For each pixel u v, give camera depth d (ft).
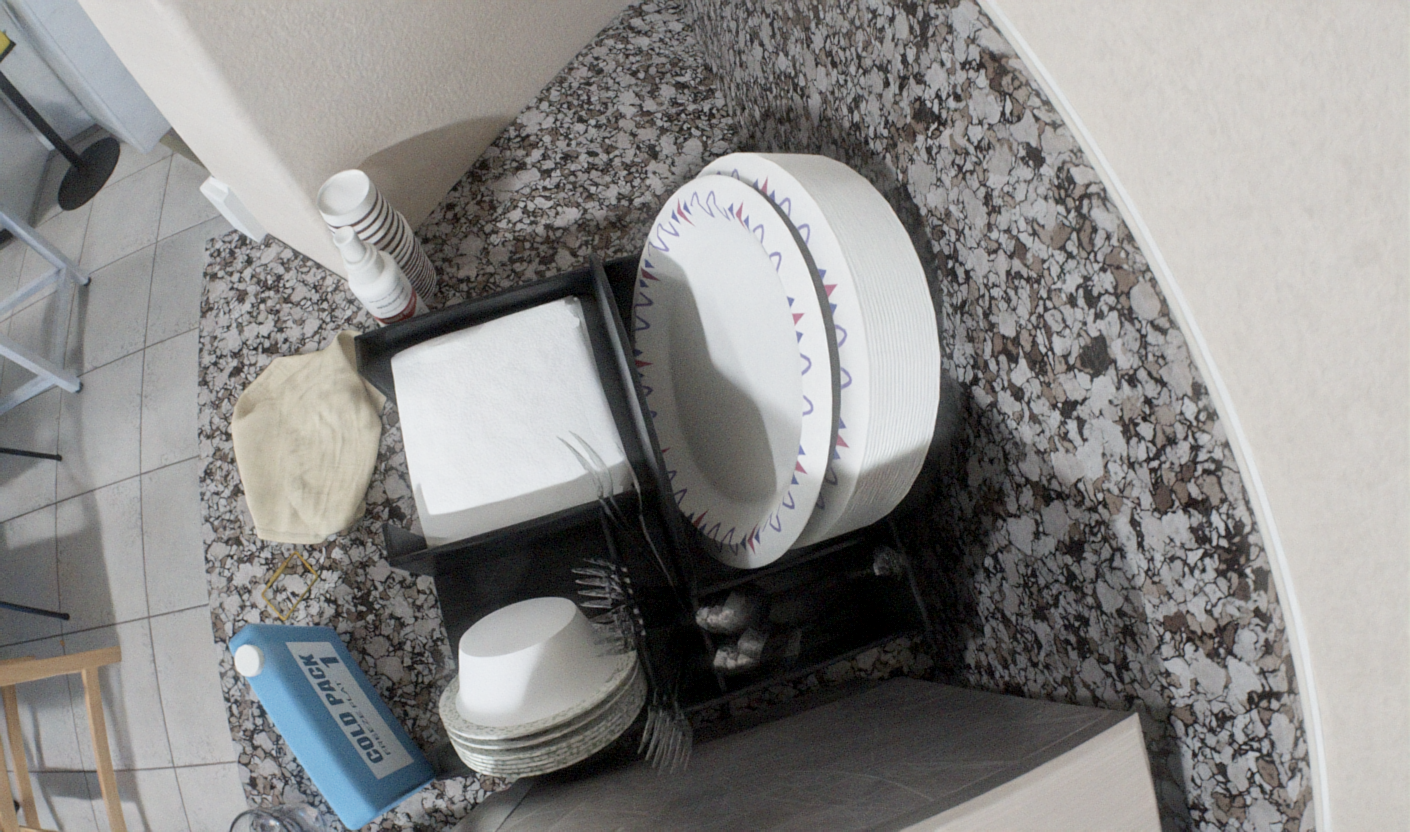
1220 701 0.660
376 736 1.375
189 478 4.630
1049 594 1.061
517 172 2.116
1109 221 0.741
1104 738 0.586
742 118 2.104
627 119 2.210
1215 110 0.554
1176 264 0.693
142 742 3.890
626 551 1.643
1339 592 0.509
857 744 0.939
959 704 0.961
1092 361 0.834
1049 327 0.913
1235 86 0.513
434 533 1.522
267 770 1.481
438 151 1.920
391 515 1.739
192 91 1.127
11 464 4.496
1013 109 0.838
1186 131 0.608
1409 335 0.383
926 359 1.034
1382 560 0.445
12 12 3.606
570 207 2.077
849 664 1.676
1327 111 0.407
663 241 1.467
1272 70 0.455
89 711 3.491
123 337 4.994
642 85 2.268
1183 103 0.596
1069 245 0.817
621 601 1.678
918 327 1.021
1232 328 0.628
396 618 1.651
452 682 1.422
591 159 2.145
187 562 4.412
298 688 1.218
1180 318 0.697
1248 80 0.492
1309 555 0.555
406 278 1.623
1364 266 0.422
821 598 1.704
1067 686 1.039
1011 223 0.934
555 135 2.174
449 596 1.655
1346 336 0.465
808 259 1.160
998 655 1.289
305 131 1.374
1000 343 1.056
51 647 4.014
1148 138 0.672
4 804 2.214
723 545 1.375
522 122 2.190
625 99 2.241
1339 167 0.418
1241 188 0.557
